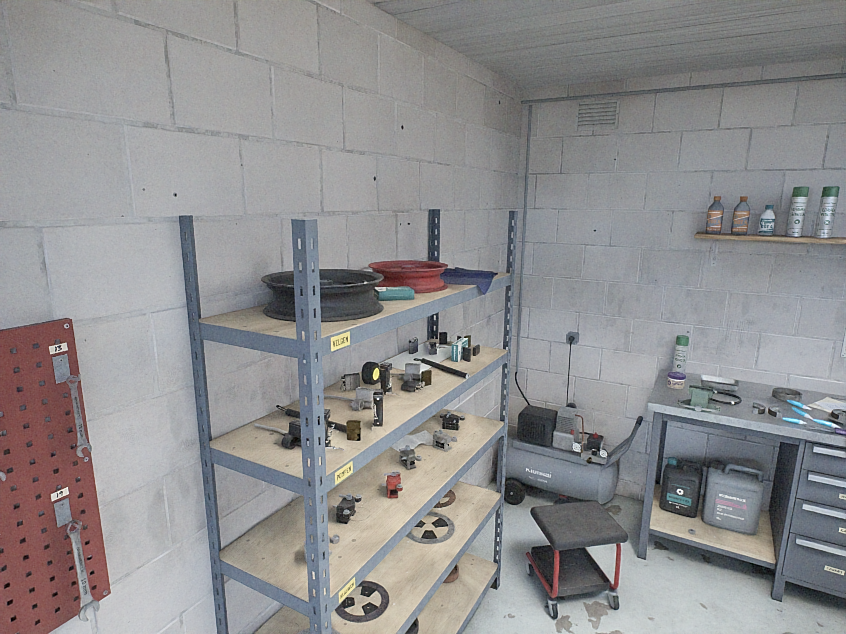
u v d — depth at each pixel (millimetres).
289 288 1326
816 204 2608
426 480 1889
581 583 2474
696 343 2993
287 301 1359
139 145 1174
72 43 1033
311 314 1132
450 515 2296
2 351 972
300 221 1088
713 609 2441
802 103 2561
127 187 1167
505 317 2300
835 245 2601
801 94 2556
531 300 3427
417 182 2240
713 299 2909
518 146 3242
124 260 1175
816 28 2041
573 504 2564
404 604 1790
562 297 3323
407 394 1778
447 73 2358
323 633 1312
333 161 1752
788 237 2502
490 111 2814
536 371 3503
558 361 3415
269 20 1451
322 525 1256
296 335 1193
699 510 2908
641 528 2751
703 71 2734
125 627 1283
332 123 1726
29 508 1043
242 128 1413
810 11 1860
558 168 3186
